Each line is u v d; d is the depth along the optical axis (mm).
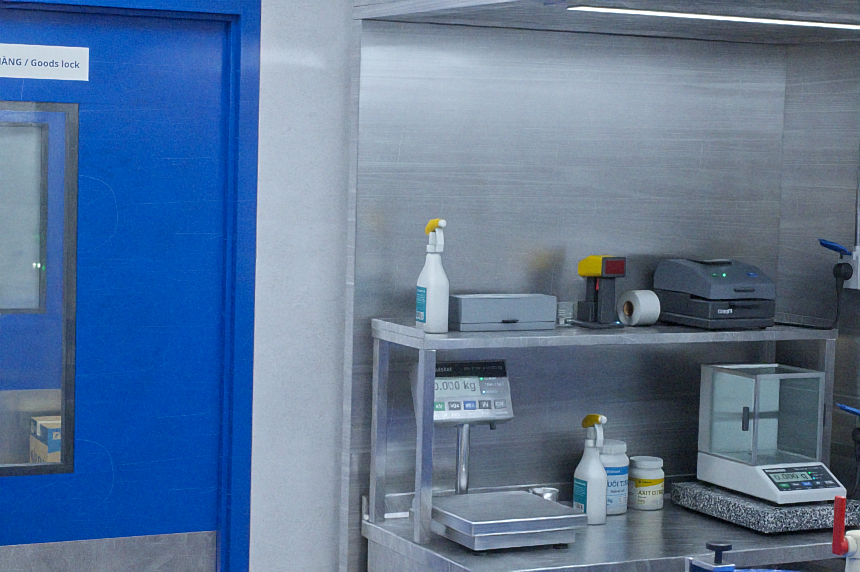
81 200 4293
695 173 4858
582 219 4713
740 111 4907
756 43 4915
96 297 4327
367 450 4491
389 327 4348
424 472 4221
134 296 4369
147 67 4339
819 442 4621
